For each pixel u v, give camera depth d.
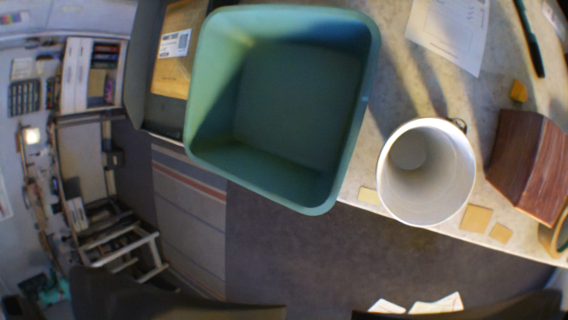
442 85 0.180
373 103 0.225
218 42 0.231
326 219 1.086
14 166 0.952
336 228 1.070
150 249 1.895
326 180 0.239
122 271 2.589
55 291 0.888
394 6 0.180
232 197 1.351
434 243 0.833
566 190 0.052
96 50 1.368
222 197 1.387
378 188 0.140
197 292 1.932
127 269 2.561
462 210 0.193
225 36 0.234
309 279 1.221
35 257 1.193
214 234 1.519
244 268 1.465
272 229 1.261
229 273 1.566
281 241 1.250
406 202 0.155
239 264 1.479
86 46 1.230
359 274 1.059
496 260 0.640
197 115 0.254
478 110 0.163
